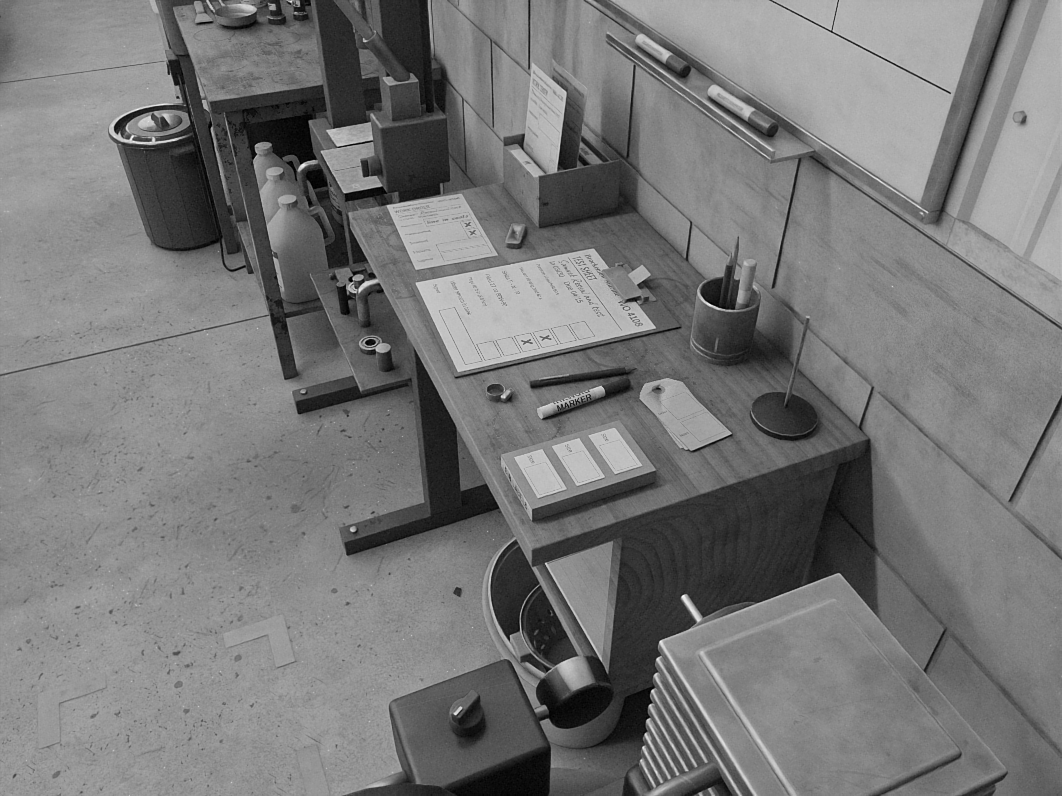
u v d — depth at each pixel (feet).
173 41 8.769
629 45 4.110
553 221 4.742
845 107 3.133
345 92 6.654
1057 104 2.469
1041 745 3.099
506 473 3.349
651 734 1.773
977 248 2.811
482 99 6.707
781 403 3.592
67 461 7.806
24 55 14.930
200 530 7.225
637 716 6.020
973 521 3.131
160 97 13.673
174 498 7.485
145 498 7.483
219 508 7.401
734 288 3.895
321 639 6.461
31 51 15.067
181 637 6.470
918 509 3.379
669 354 3.923
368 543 7.040
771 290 3.918
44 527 7.242
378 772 5.722
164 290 9.782
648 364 3.870
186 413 8.280
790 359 3.898
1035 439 2.796
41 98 13.619
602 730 5.746
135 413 8.277
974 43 2.570
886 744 1.456
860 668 1.561
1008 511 2.974
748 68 3.581
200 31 7.860
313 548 7.090
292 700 6.098
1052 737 3.047
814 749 1.449
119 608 6.656
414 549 7.086
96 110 13.304
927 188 2.865
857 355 3.478
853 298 3.416
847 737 1.465
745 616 1.652
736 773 1.443
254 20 7.942
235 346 9.040
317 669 6.278
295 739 5.887
